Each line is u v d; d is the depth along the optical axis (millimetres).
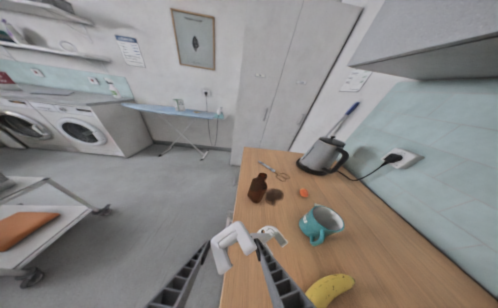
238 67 1461
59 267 757
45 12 1079
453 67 316
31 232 741
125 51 1366
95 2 1132
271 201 447
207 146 2280
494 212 306
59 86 1610
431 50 253
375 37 360
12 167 1361
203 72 1498
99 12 1174
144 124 1958
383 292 269
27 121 1356
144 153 1930
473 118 357
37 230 766
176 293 70
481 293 291
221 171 1796
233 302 228
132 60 1421
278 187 519
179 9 1147
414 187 450
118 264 804
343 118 807
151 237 960
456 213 357
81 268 766
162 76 1530
